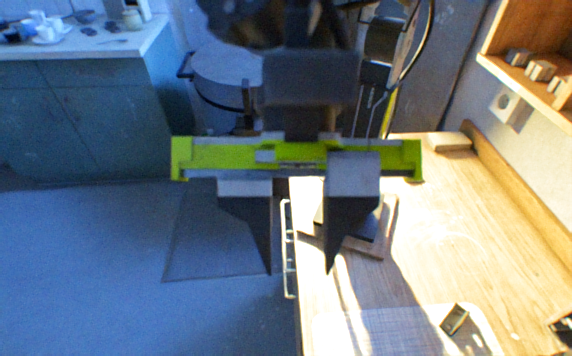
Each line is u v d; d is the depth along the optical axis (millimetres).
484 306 565
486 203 751
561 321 517
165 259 1597
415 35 1201
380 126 497
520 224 704
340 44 162
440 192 777
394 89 466
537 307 564
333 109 224
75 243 1666
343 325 537
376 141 226
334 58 127
